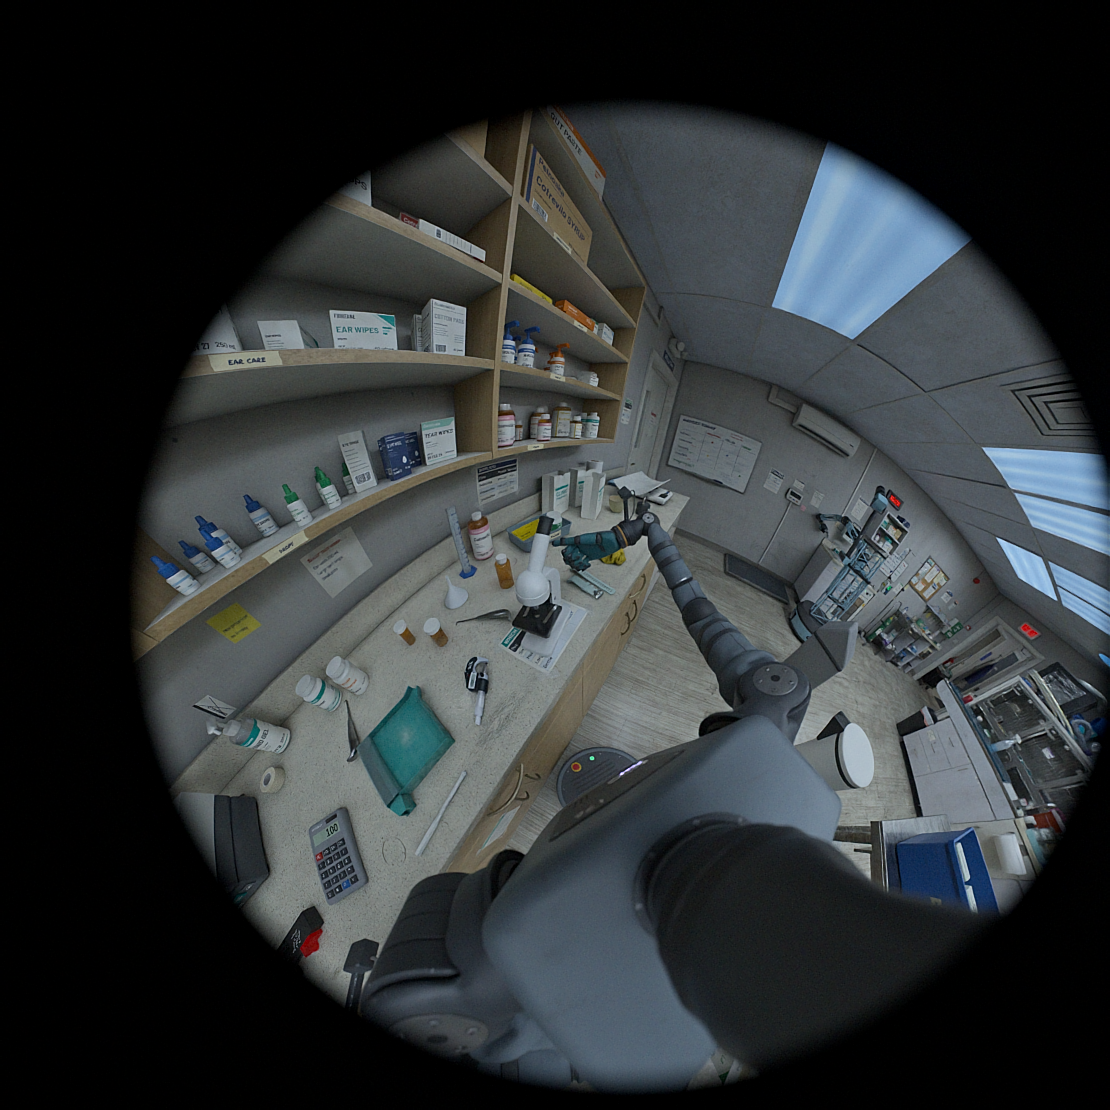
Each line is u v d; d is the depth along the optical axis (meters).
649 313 0.594
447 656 0.376
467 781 0.214
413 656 0.340
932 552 1.018
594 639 0.514
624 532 0.478
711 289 0.351
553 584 0.441
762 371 1.100
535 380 0.380
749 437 1.821
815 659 1.125
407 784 0.144
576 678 0.553
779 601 2.412
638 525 0.479
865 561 1.251
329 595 0.194
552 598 0.459
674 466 2.478
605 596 0.616
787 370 0.869
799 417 1.270
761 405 1.496
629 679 1.391
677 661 1.555
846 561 1.350
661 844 0.056
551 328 0.286
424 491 0.388
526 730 0.323
